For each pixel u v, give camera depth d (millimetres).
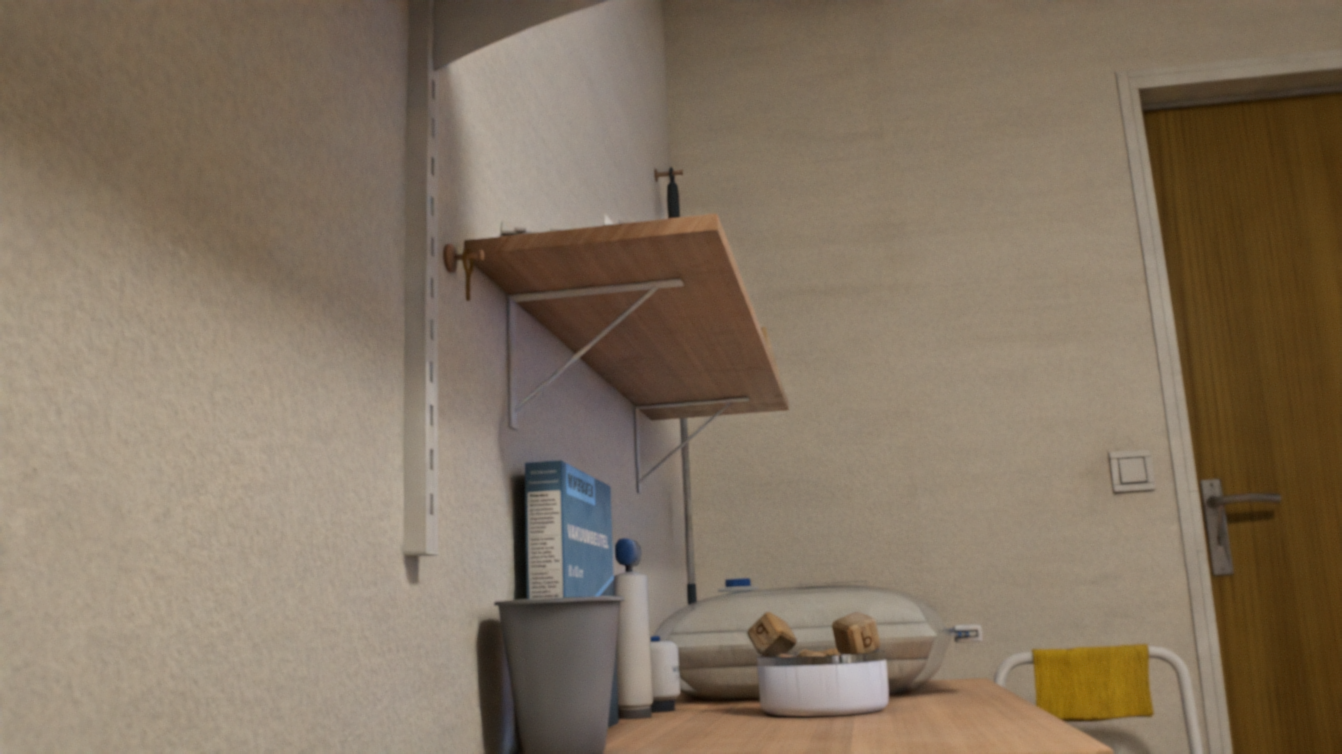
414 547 905
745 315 1375
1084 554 2258
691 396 1861
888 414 2386
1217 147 2479
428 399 935
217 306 662
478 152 1183
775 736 1145
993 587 2276
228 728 636
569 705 1021
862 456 2378
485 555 1104
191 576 614
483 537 1102
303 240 778
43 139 522
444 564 993
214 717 623
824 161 2529
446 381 1036
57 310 523
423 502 912
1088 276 2372
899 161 2498
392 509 892
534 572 1175
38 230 514
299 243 771
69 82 543
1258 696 2235
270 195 736
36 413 504
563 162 1557
